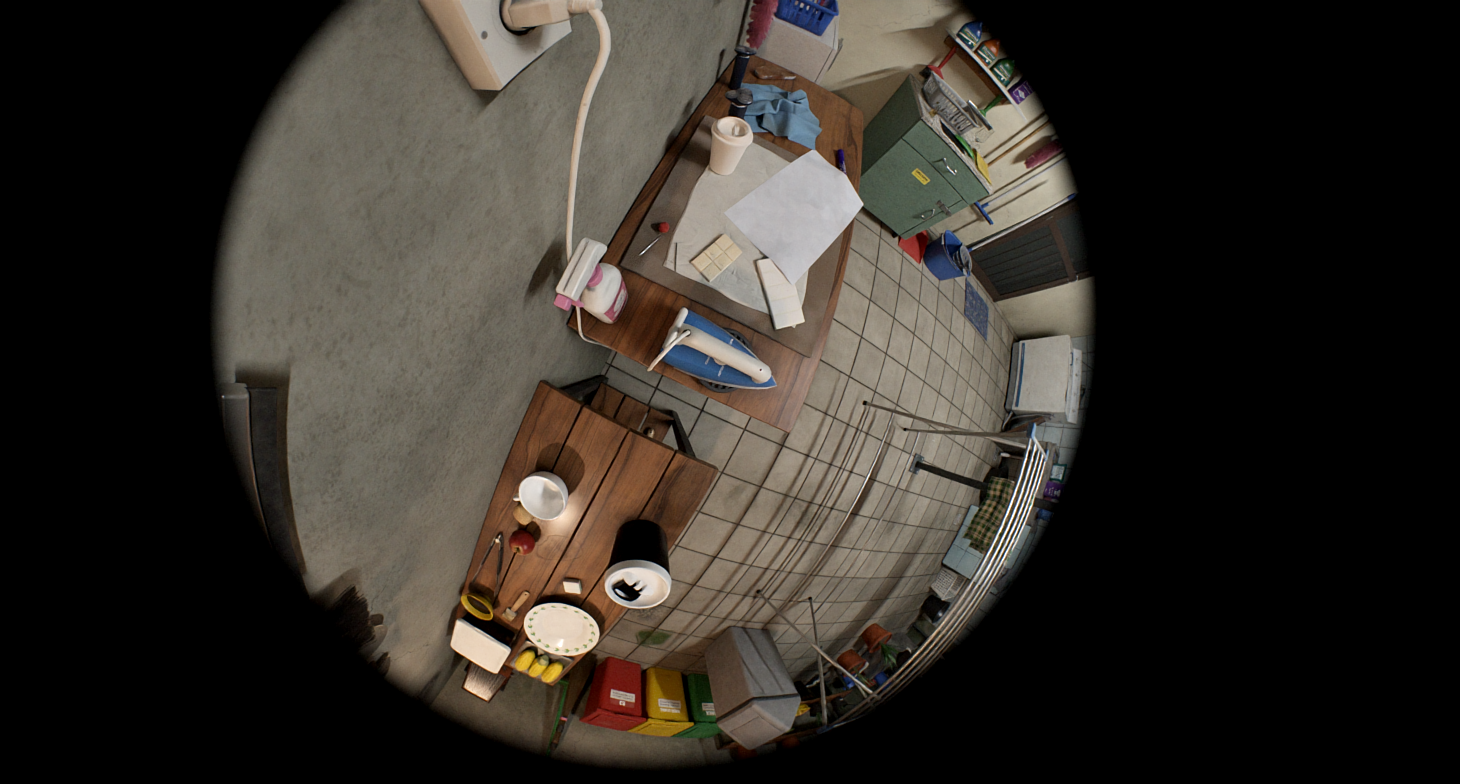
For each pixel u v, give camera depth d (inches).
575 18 5.87
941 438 47.00
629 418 41.15
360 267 4.38
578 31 6.48
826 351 51.01
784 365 21.22
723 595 42.82
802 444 48.32
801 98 24.30
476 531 18.25
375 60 1.99
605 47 3.92
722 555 44.80
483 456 15.88
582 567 18.87
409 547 8.40
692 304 21.94
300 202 2.10
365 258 4.45
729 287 21.74
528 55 4.64
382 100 2.81
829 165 24.07
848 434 48.34
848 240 22.90
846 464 47.39
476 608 16.19
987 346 50.53
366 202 3.84
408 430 7.95
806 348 21.06
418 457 8.87
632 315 21.82
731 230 22.47
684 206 22.80
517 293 13.09
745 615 41.40
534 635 16.09
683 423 49.25
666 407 49.69
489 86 4.69
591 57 8.10
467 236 8.05
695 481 20.28
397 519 7.49
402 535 7.83
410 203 5.19
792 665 35.65
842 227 22.69
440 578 12.31
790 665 35.73
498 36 3.50
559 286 11.58
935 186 32.73
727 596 42.74
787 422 20.54
